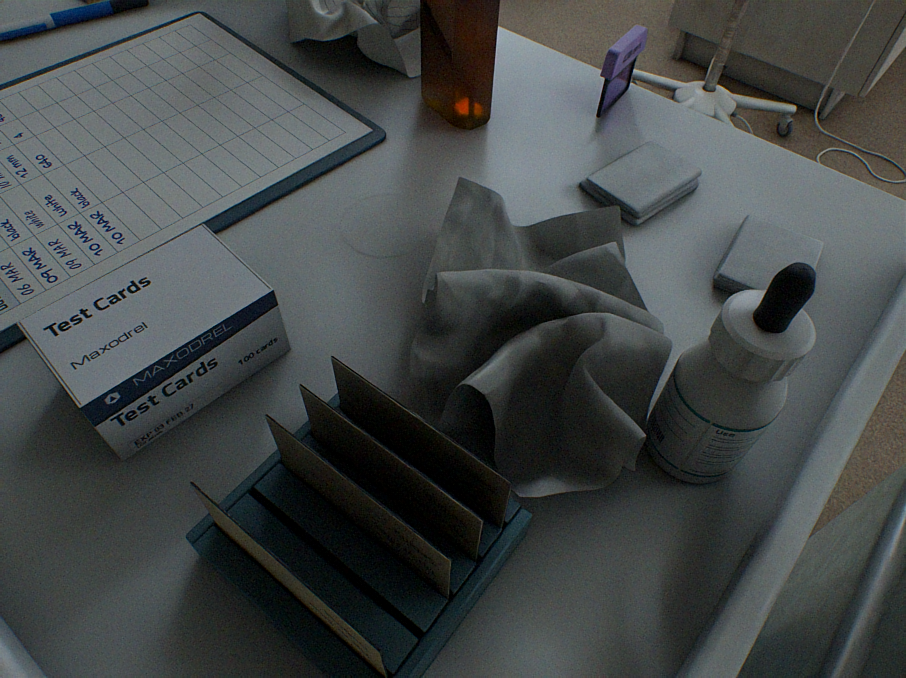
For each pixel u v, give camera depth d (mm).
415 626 230
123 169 400
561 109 456
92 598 252
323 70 480
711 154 429
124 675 236
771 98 2086
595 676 239
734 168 421
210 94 451
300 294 348
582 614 252
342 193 398
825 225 390
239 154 412
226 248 304
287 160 409
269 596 233
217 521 240
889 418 1369
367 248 370
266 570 242
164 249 302
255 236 373
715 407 243
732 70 2138
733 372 232
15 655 223
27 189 387
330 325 335
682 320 343
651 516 277
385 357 324
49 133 420
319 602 201
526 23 2341
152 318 278
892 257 375
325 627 228
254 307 287
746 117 2019
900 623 355
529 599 255
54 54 484
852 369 316
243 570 239
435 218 386
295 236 374
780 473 290
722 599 249
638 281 359
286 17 525
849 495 1262
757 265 353
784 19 1920
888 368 300
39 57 482
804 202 402
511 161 420
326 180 405
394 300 347
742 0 1664
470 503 257
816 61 1933
